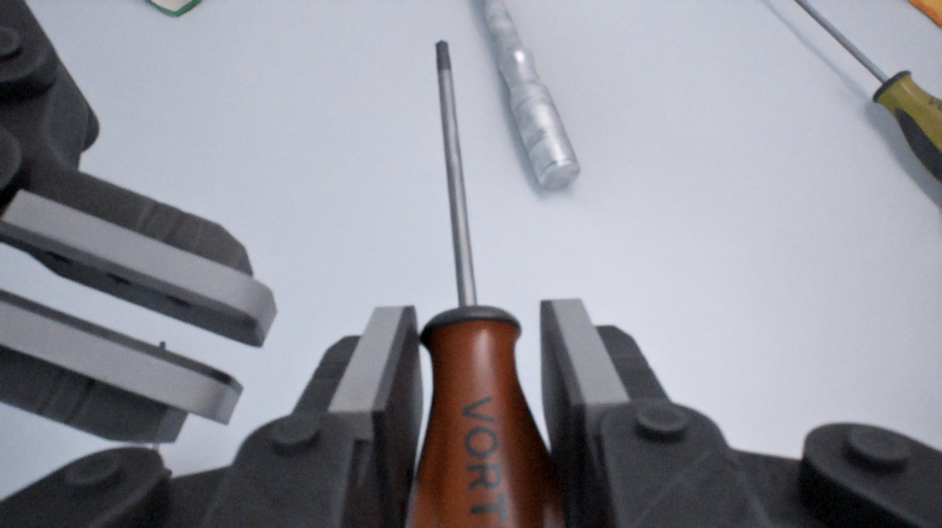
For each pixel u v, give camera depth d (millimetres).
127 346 78
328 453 59
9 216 80
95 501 53
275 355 345
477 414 89
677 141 378
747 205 358
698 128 381
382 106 405
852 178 359
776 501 55
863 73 387
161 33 447
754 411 313
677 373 324
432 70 414
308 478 55
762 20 410
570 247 356
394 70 416
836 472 51
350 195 381
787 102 383
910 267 336
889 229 345
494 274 353
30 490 55
